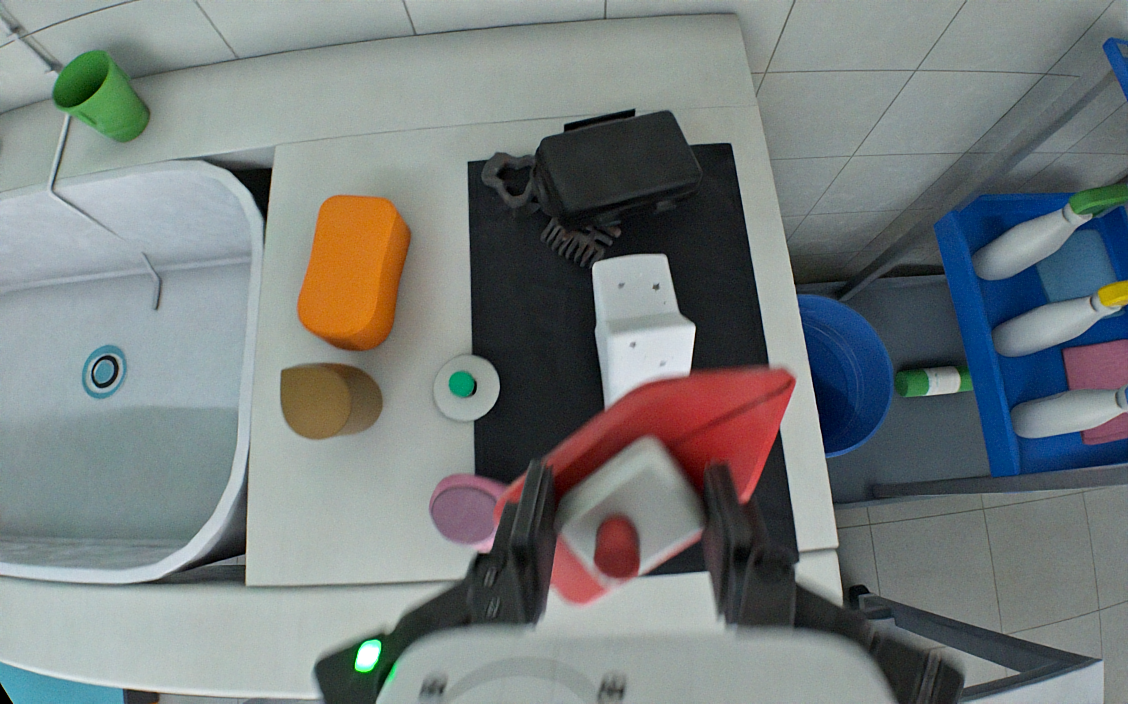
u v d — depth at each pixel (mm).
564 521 178
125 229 637
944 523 1285
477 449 465
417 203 527
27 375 696
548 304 497
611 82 559
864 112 762
